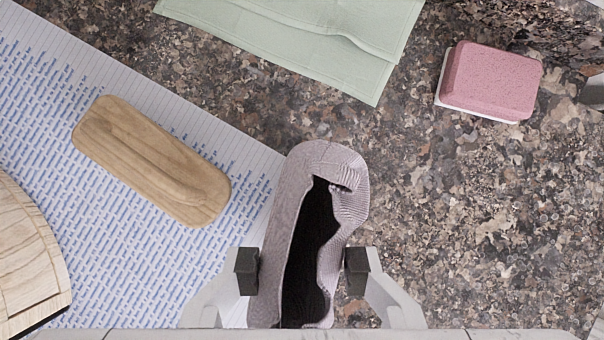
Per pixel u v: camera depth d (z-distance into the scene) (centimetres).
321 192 24.2
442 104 32.5
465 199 33.0
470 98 30.1
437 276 32.8
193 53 32.2
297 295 22.6
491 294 33.0
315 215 24.3
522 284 33.1
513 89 30.3
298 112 32.5
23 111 31.5
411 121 33.0
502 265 33.1
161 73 32.1
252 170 32.2
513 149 33.3
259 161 32.3
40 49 31.7
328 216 20.0
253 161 32.3
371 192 32.7
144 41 32.1
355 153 15.0
